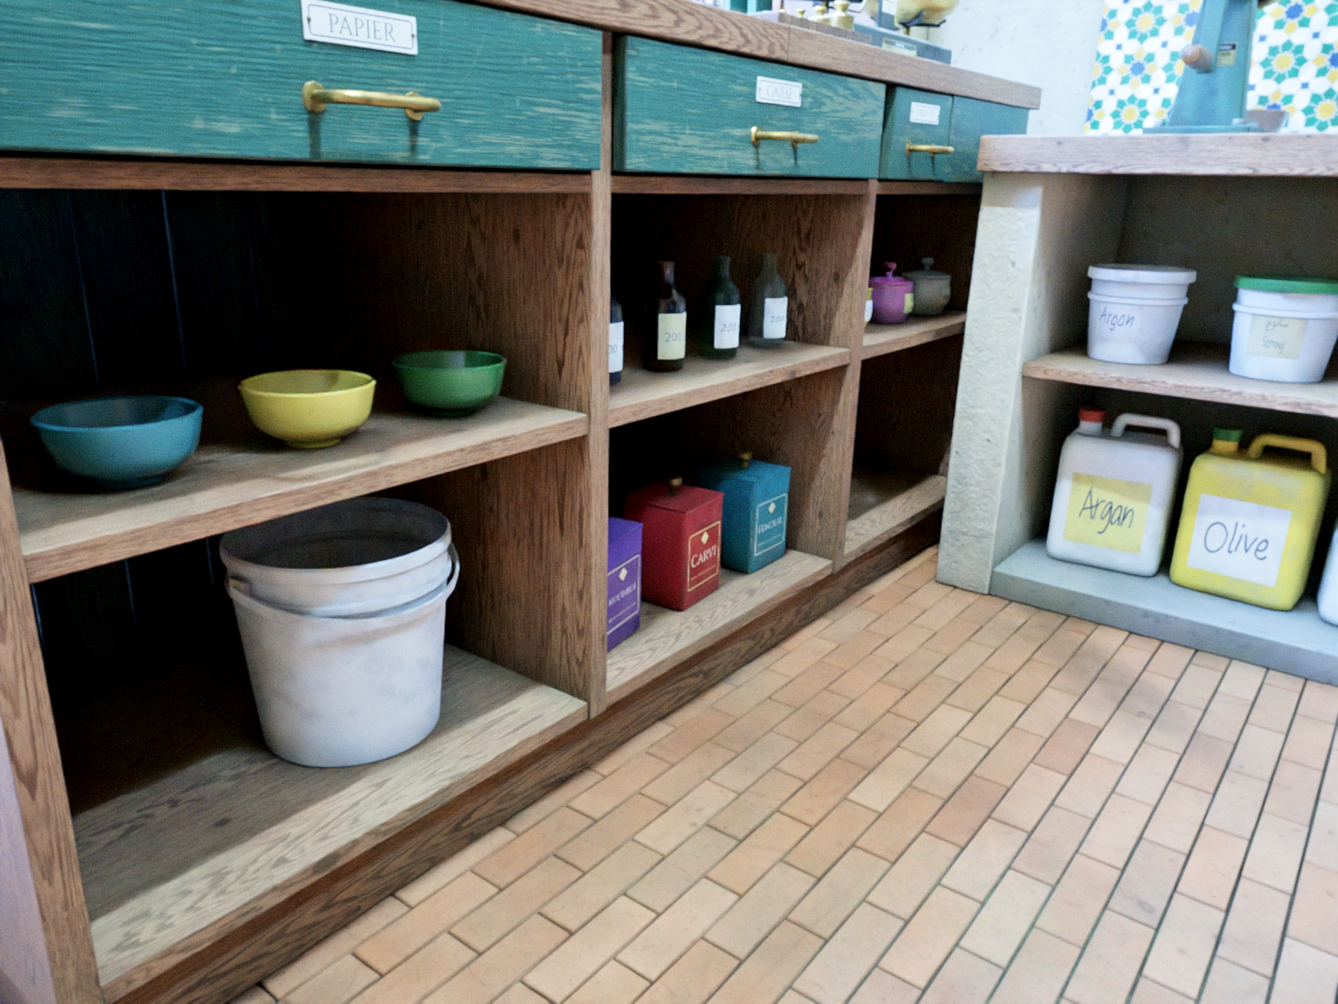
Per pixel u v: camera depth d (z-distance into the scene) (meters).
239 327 1.265
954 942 0.992
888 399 2.183
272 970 0.929
